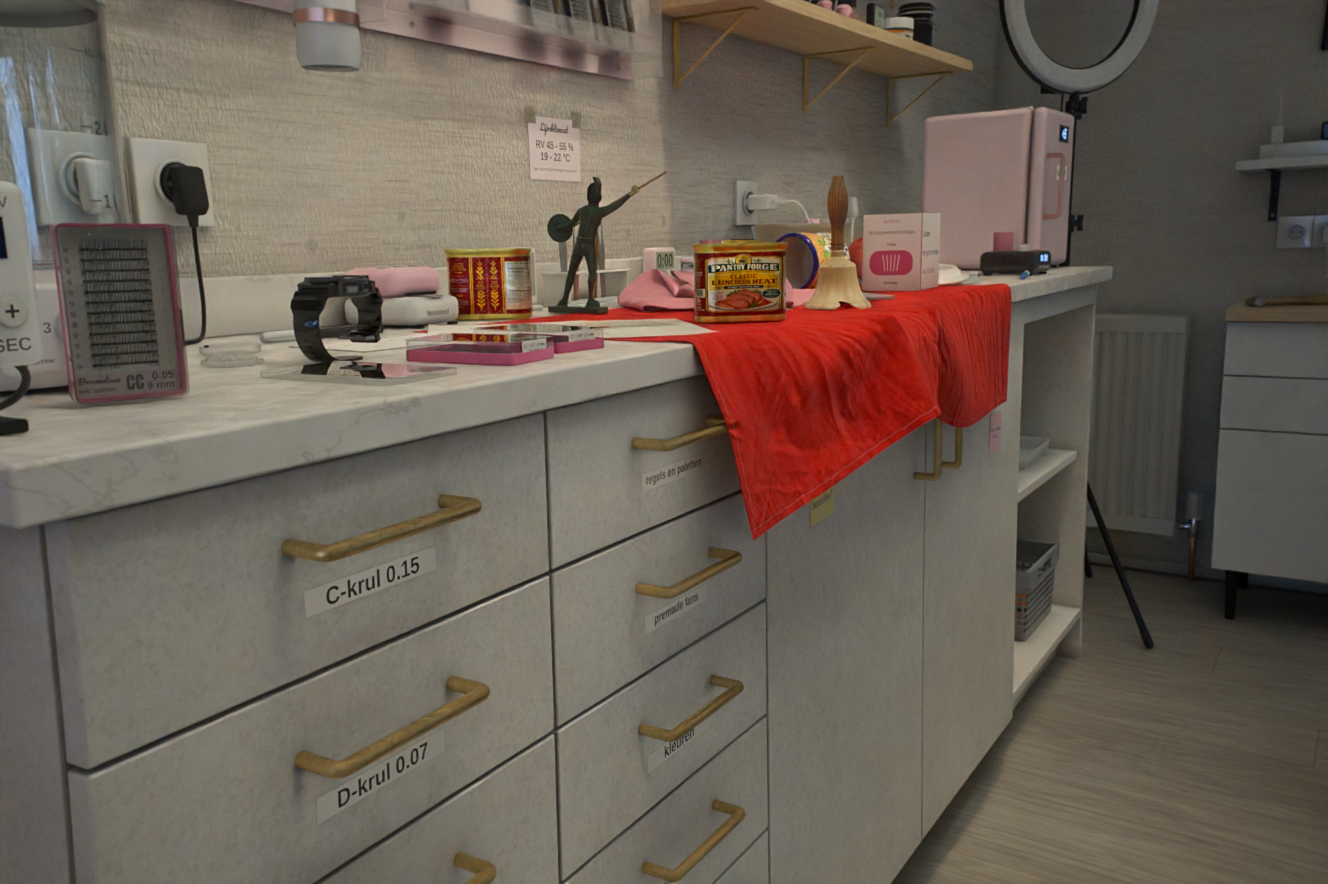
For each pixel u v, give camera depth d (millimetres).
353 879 722
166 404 692
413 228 1401
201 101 1146
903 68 2524
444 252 1450
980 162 2380
